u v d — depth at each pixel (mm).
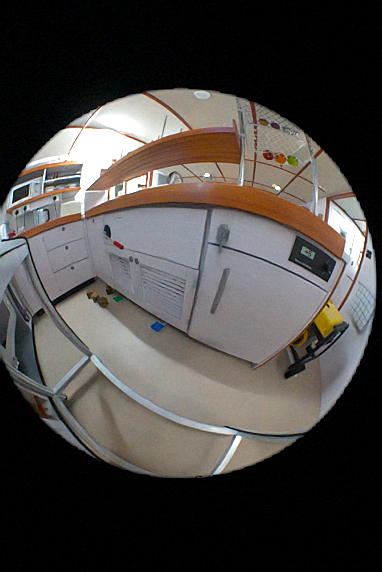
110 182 899
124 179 912
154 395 432
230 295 436
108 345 653
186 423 240
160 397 426
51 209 593
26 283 372
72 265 886
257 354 489
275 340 395
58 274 744
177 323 716
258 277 345
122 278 842
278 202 190
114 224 612
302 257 222
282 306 328
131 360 603
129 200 442
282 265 279
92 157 602
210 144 308
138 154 426
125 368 545
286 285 294
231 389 468
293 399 232
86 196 984
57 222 540
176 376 557
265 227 263
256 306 393
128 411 306
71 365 407
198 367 618
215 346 635
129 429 202
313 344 586
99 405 272
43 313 624
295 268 254
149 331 830
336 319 226
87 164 633
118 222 584
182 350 724
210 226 357
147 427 242
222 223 331
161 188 345
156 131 469
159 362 628
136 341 736
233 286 413
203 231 380
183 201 338
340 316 232
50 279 659
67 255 793
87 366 462
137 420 270
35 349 284
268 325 391
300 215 165
